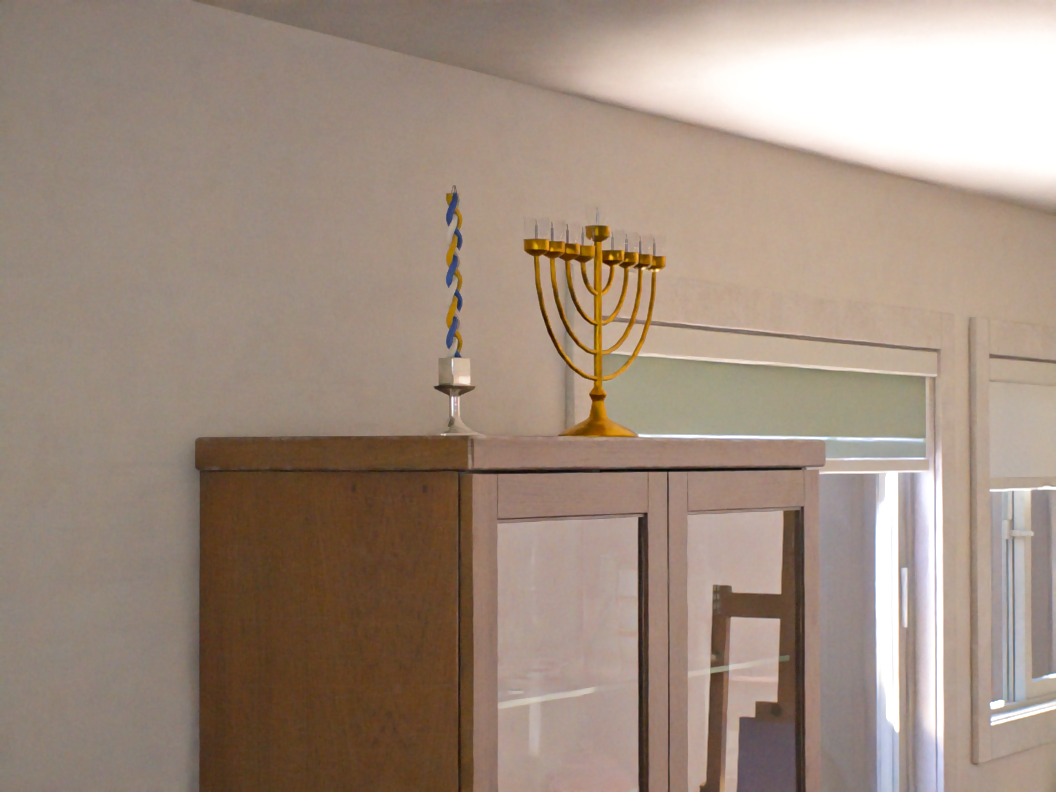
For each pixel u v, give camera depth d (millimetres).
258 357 3074
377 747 2793
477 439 2731
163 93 2923
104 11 2834
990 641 5196
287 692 2861
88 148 2808
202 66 2986
